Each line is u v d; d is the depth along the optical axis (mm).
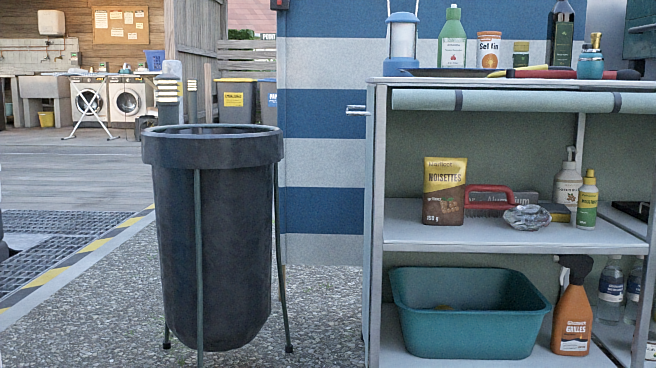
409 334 1366
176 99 2973
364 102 1913
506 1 1831
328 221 1984
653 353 1344
